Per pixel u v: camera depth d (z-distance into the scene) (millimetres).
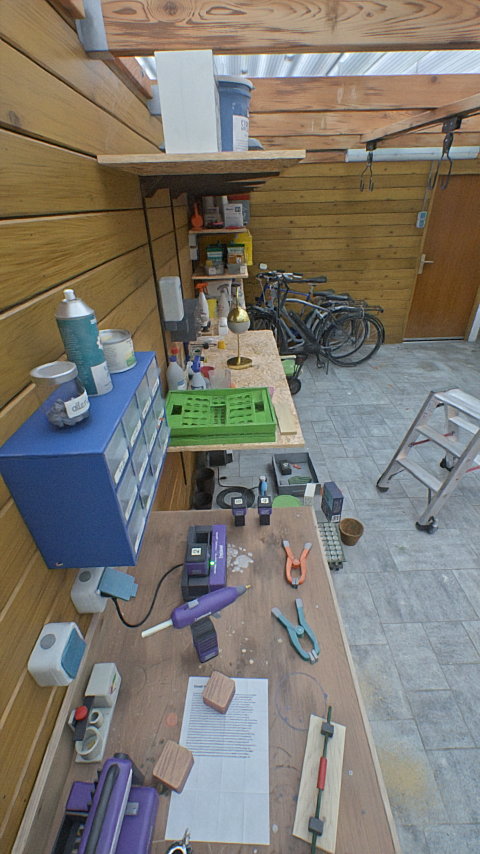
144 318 1462
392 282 4872
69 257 825
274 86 1659
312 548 1132
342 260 4714
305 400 3887
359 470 2866
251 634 912
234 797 662
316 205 4372
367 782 676
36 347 677
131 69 1290
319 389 4105
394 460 2509
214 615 814
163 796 667
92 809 505
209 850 610
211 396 1774
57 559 674
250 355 2392
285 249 4622
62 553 666
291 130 2415
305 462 2942
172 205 2156
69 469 562
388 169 4198
